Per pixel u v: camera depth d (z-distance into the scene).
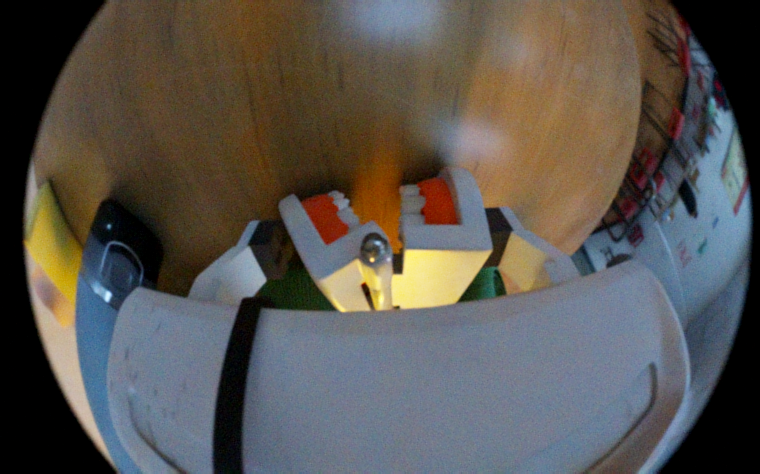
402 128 0.099
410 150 0.109
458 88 0.085
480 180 0.136
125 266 0.059
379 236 0.064
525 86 0.085
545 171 0.139
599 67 0.066
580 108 0.095
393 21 0.058
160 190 0.082
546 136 0.113
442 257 0.073
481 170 0.129
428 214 0.088
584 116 0.100
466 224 0.073
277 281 0.146
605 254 2.340
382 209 0.140
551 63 0.072
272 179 0.104
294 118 0.083
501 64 0.075
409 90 0.084
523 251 0.073
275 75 0.065
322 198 0.098
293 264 0.156
